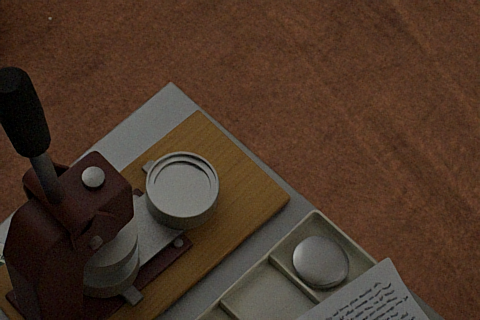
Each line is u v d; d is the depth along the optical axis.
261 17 2.308
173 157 1.057
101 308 1.012
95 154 0.865
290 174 2.122
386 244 2.064
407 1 2.366
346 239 1.075
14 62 2.198
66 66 2.204
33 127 0.667
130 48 2.239
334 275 1.058
